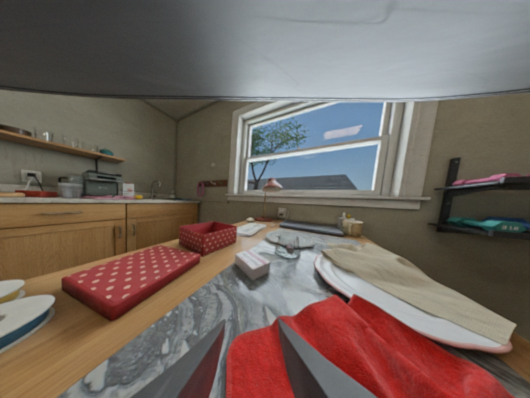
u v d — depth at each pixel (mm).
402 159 656
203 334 130
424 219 618
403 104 692
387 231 686
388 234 684
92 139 1060
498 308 524
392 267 248
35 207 596
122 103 1197
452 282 581
